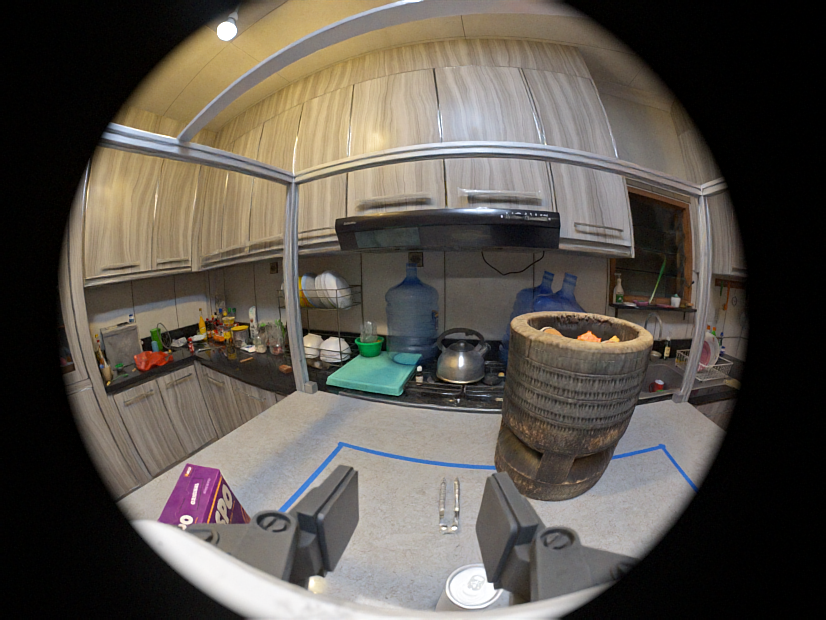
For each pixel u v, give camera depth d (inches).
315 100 43.53
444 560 9.82
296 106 45.18
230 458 18.02
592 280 45.87
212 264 62.07
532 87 30.15
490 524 2.24
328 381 43.84
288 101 45.76
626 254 31.51
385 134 40.91
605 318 18.48
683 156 26.73
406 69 36.61
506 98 32.67
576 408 11.89
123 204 30.86
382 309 61.55
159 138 10.01
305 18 21.61
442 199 40.37
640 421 18.36
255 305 74.63
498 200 37.68
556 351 12.86
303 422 27.32
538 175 34.63
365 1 19.78
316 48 8.06
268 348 64.78
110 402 24.66
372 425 27.69
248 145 51.21
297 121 45.73
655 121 28.09
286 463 19.53
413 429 26.84
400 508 15.27
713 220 22.77
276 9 17.29
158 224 44.92
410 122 39.13
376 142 41.69
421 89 36.92
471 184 38.49
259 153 50.24
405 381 43.55
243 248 55.34
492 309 54.14
